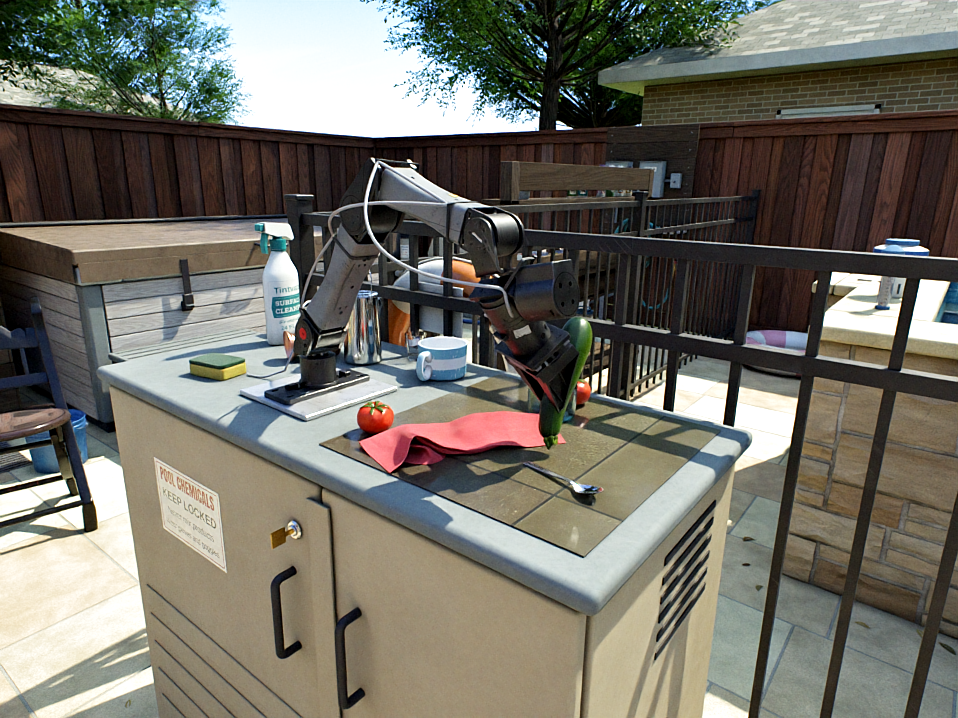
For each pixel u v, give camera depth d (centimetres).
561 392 88.1
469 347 510.0
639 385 388.6
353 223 93.6
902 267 87.1
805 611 201.4
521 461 88.2
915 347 178.9
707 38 877.2
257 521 101.8
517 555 66.6
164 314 340.2
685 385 422.6
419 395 115.2
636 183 351.8
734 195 527.8
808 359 97.0
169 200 597.2
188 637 129.8
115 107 2311.1
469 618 73.8
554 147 626.1
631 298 353.8
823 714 107.8
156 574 135.0
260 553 103.4
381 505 78.2
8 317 390.1
